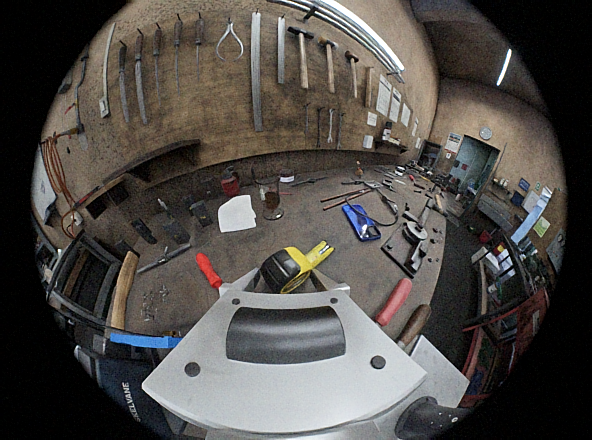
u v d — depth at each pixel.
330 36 0.189
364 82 0.402
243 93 0.273
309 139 0.512
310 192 0.452
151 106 0.122
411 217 0.260
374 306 0.135
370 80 0.375
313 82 0.338
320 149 0.611
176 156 0.271
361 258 0.219
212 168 0.402
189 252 0.208
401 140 0.941
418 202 0.416
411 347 0.090
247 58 0.190
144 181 0.218
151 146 0.192
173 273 0.154
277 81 0.290
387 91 0.487
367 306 0.138
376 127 0.657
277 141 0.450
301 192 0.451
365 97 0.471
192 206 0.242
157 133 0.186
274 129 0.413
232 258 0.215
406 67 0.388
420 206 0.387
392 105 0.587
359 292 0.160
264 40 0.158
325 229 0.293
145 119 0.124
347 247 0.245
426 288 0.131
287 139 0.465
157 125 0.172
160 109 0.150
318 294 0.076
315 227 0.299
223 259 0.210
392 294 0.133
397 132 0.820
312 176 0.597
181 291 0.131
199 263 0.168
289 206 0.374
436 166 1.752
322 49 0.236
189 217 0.315
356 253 0.230
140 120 0.119
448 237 1.079
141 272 0.115
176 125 0.216
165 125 0.191
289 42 0.188
